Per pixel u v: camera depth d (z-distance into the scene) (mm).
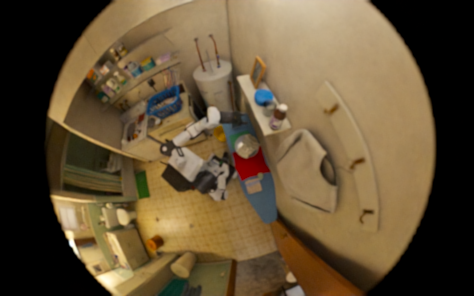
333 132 343
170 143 779
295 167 626
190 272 1065
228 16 731
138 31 448
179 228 1668
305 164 529
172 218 1730
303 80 399
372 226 138
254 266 1393
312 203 499
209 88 1255
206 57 1263
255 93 673
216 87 1258
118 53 459
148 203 1801
